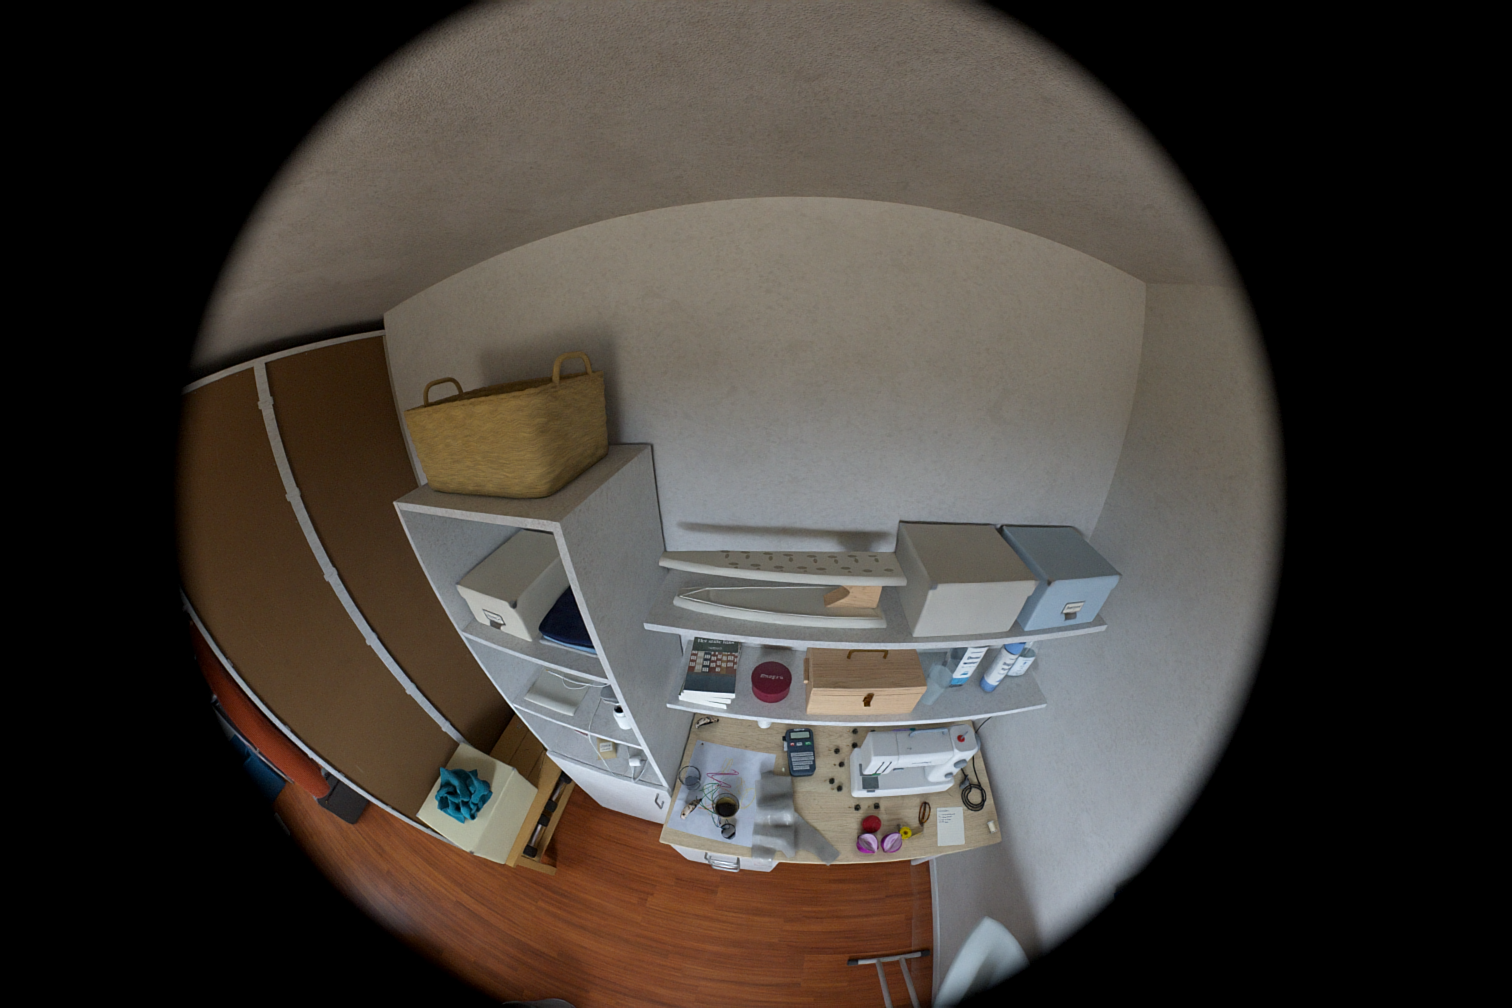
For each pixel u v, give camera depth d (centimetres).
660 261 59.6
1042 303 47.7
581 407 57.0
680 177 41.7
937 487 70.3
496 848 70.7
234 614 26.2
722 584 80.2
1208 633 22.0
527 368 74.3
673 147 32.1
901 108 20.0
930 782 81.4
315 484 58.5
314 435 56.8
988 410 60.6
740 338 64.5
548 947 55.0
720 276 59.5
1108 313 42.8
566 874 94.5
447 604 65.3
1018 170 23.8
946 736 80.1
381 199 21.0
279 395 42.3
